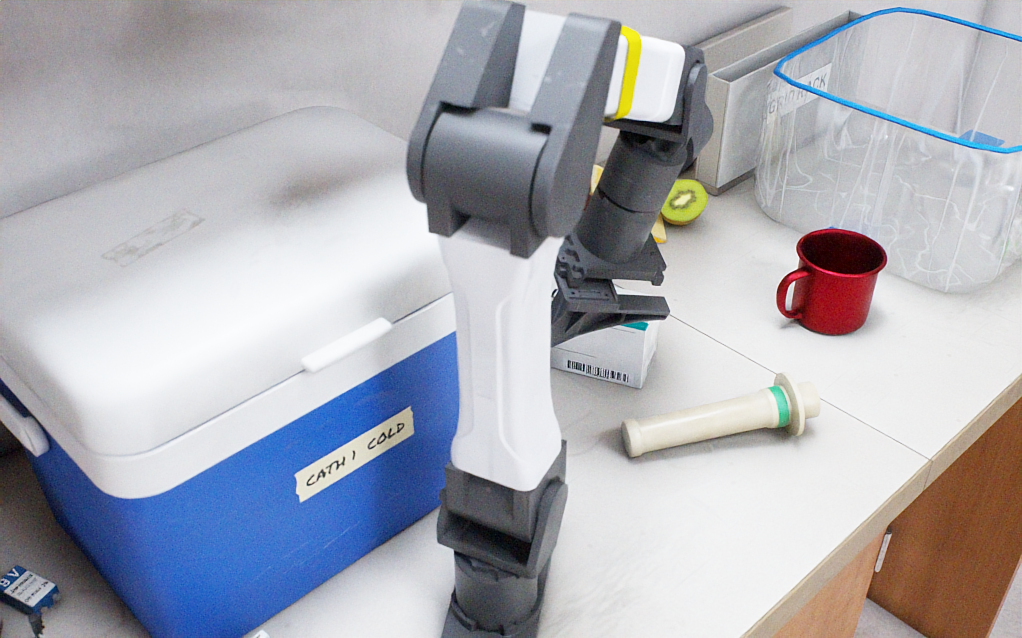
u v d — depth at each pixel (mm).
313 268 731
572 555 879
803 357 1081
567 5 1254
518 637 803
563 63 584
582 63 581
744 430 967
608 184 858
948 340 1102
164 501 692
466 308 656
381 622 828
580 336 1032
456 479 750
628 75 695
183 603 757
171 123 964
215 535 740
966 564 1753
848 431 995
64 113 890
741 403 963
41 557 881
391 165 845
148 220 782
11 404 802
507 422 699
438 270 775
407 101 1148
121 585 808
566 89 580
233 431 703
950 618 1831
